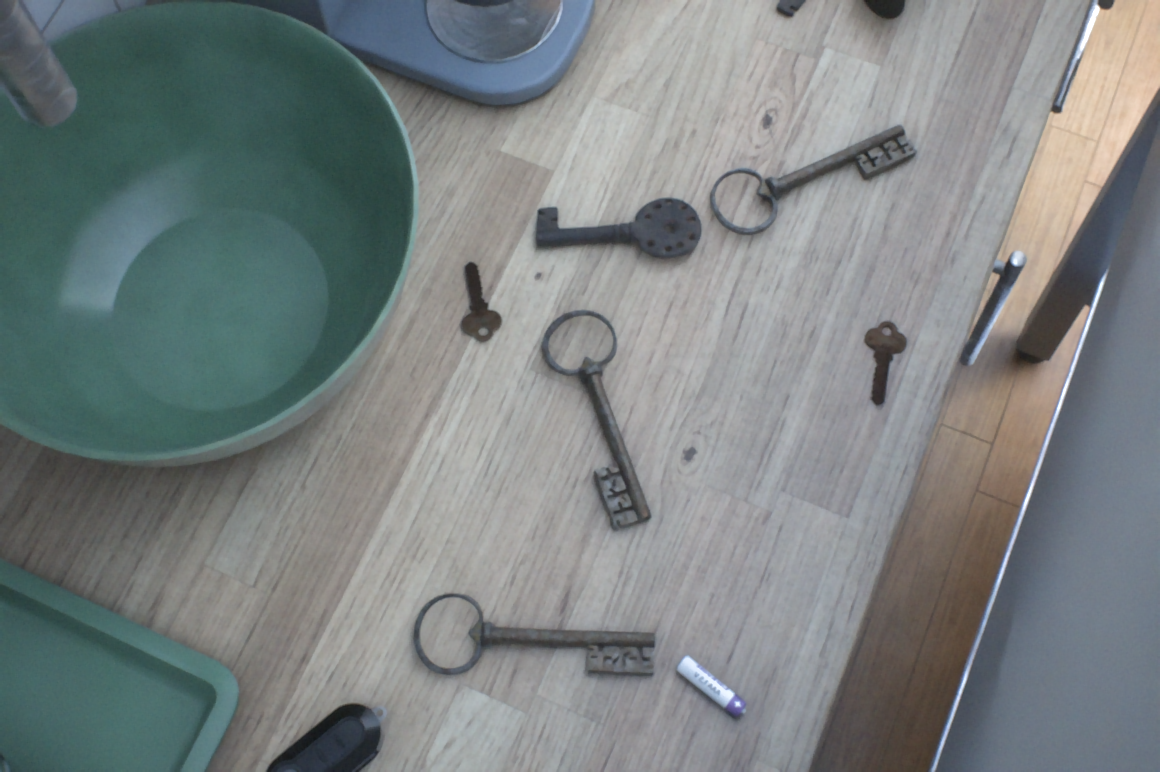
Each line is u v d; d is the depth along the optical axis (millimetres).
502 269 923
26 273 876
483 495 866
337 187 904
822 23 982
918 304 901
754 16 986
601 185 942
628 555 849
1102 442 800
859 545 845
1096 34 2030
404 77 980
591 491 864
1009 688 785
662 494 862
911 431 870
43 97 283
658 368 892
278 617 844
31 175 877
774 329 899
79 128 888
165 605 850
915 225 921
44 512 875
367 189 879
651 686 819
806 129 951
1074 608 693
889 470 861
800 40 978
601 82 972
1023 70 961
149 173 922
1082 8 977
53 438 767
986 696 853
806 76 967
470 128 963
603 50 981
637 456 871
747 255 919
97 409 860
